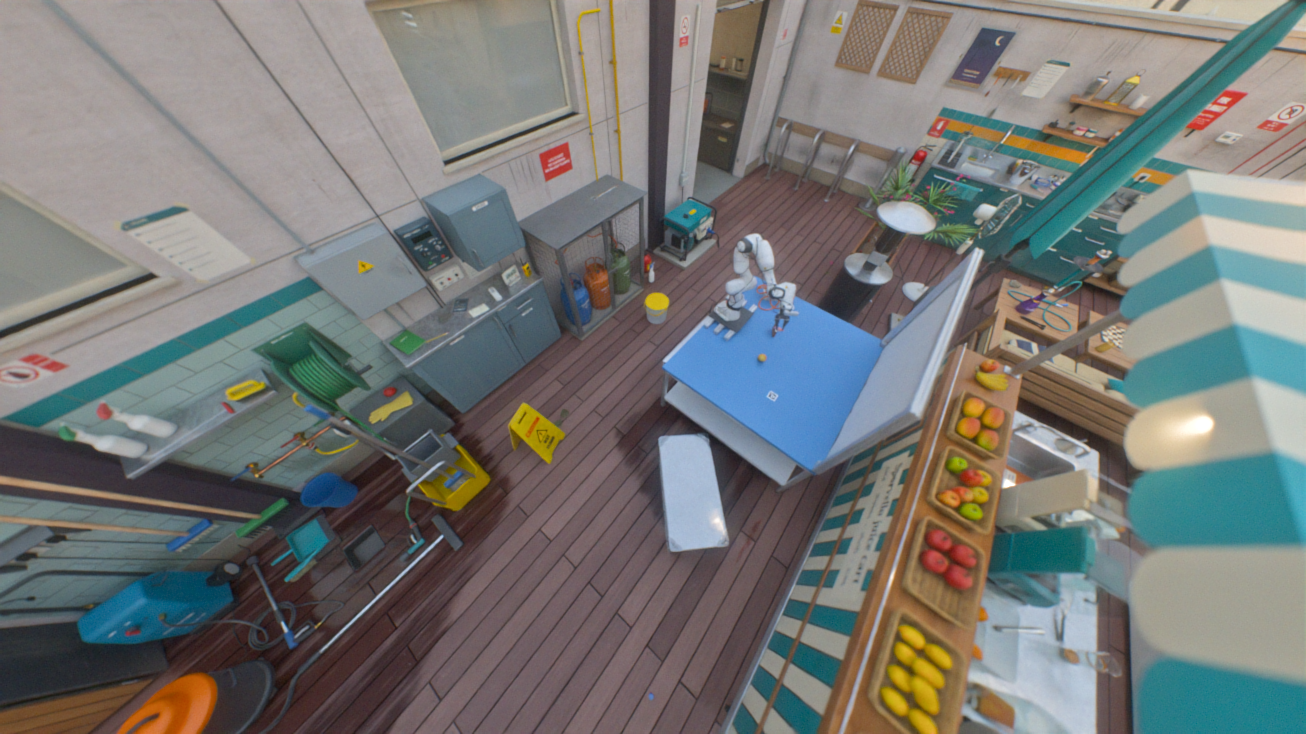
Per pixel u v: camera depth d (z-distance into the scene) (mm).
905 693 1139
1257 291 796
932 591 1310
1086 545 1240
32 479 1379
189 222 1394
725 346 2587
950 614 1269
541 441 2579
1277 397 625
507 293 2591
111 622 1708
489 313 2477
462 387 2691
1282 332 718
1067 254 3810
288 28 1327
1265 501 539
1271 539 510
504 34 2802
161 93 1193
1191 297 862
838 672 1221
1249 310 760
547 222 2623
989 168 4052
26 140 1060
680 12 2760
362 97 1591
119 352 1436
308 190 1619
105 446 1453
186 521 1970
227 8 1204
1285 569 482
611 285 3323
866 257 3296
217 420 1663
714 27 4875
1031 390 2770
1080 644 1434
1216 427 651
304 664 1964
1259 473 564
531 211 2677
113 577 1842
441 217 2013
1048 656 1409
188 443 1604
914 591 1260
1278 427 589
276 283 1712
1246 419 621
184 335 1556
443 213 1937
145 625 1802
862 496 1969
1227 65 1620
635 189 2943
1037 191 3708
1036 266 4045
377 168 1778
